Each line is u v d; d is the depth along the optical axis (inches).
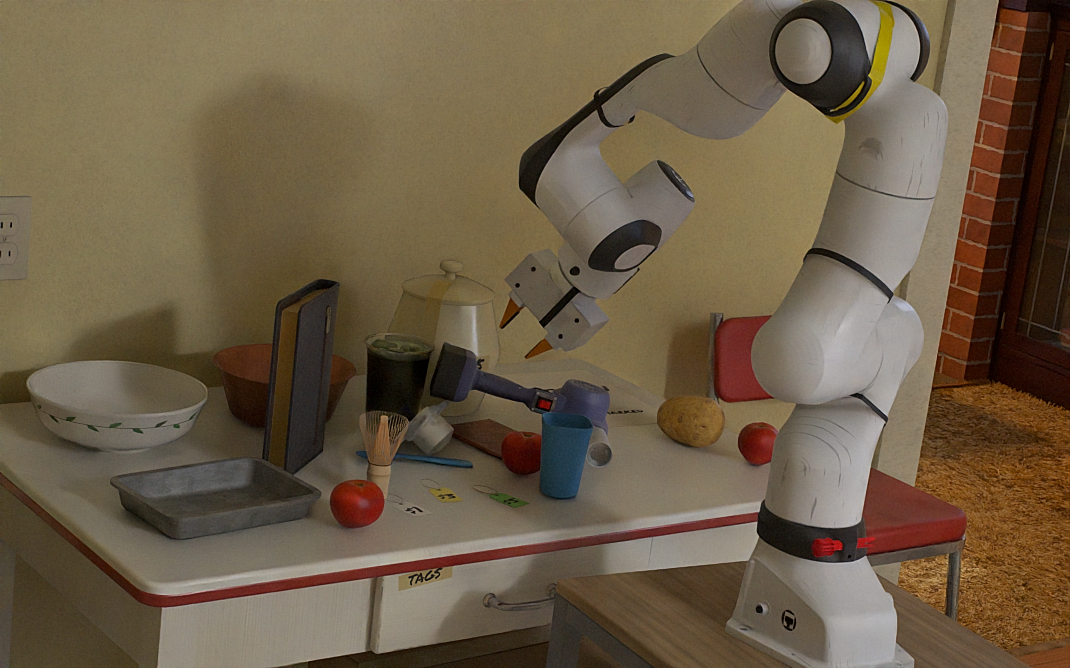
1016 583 196.87
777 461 93.53
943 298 153.61
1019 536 210.08
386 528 100.90
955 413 250.52
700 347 141.90
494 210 128.71
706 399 118.41
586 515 106.05
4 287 111.41
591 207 98.22
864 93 87.49
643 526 106.81
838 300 89.32
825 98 87.77
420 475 108.87
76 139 111.46
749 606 94.71
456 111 125.06
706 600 97.94
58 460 104.53
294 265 121.48
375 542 98.96
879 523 132.45
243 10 115.06
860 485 93.14
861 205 88.90
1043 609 190.69
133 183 114.10
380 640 100.62
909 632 97.14
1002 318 262.85
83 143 111.75
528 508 106.01
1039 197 257.40
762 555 94.12
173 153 115.00
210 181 116.80
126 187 113.92
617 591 97.69
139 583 91.59
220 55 115.01
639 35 131.48
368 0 119.46
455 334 117.01
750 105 92.93
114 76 111.72
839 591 91.98
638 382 139.52
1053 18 253.77
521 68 126.94
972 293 261.28
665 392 141.18
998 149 256.59
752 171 140.21
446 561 99.88
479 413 120.39
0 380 112.76
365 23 119.76
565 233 99.35
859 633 91.45
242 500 101.99
